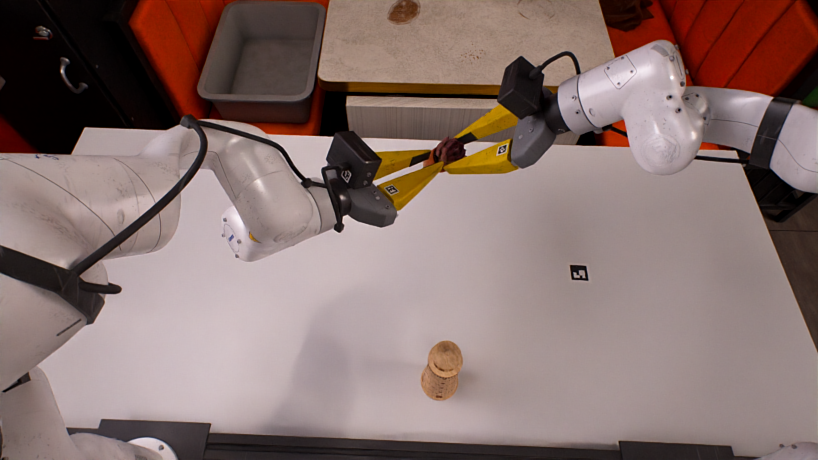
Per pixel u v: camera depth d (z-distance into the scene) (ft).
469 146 3.767
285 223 1.645
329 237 3.335
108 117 4.514
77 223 1.100
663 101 1.793
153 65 4.735
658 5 6.930
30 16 3.610
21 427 1.625
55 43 3.812
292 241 1.982
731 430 2.723
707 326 3.034
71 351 2.913
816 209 6.938
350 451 2.545
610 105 1.914
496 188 3.563
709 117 1.984
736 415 2.764
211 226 3.371
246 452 2.517
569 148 3.766
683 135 1.797
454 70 4.763
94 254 0.942
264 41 6.369
